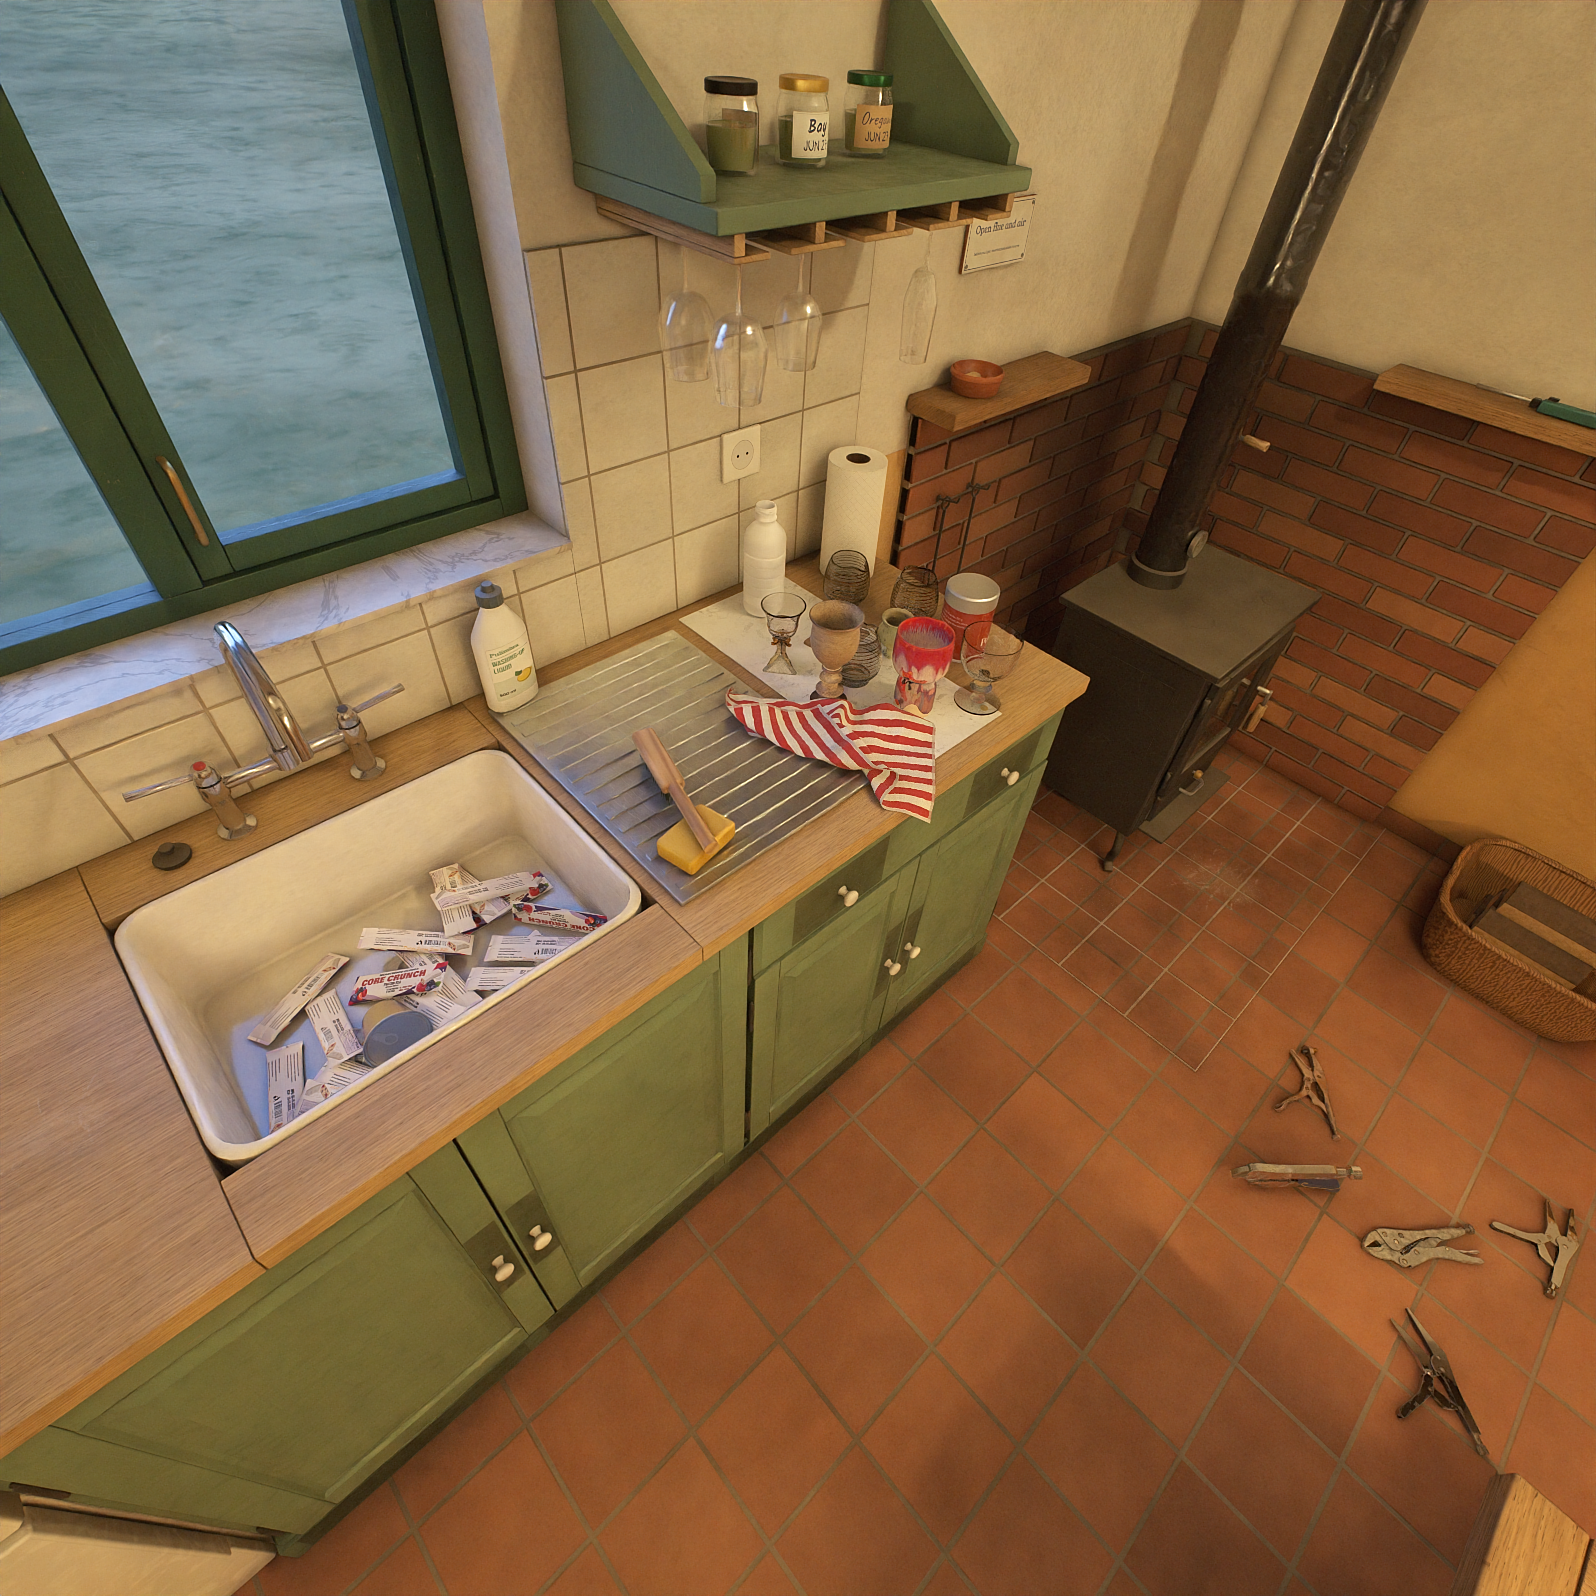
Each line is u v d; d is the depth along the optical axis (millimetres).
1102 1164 1795
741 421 1425
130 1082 891
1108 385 2156
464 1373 1332
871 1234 1670
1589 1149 1885
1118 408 2266
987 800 1516
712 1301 1572
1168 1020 2046
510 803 1343
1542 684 2114
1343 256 2010
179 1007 1064
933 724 1361
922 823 1360
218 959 1150
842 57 1195
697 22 1038
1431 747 2341
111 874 1076
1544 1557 796
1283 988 2137
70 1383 710
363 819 1186
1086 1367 1534
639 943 1051
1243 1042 2022
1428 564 2147
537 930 1278
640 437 1305
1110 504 2565
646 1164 1361
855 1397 1481
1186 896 2324
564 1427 1427
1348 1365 1561
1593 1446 1496
